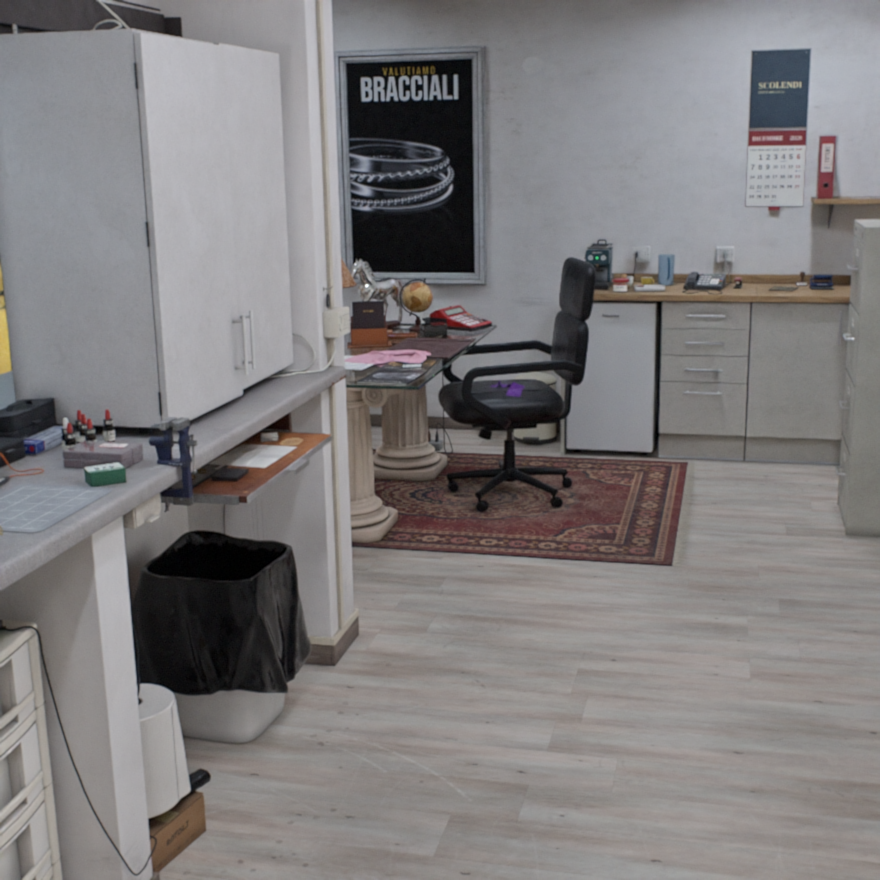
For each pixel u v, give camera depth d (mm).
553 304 7038
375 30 6907
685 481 6150
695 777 3310
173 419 2730
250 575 3725
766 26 6426
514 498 5893
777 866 2900
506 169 6919
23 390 3042
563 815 3136
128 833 2662
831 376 6249
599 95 6706
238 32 3637
